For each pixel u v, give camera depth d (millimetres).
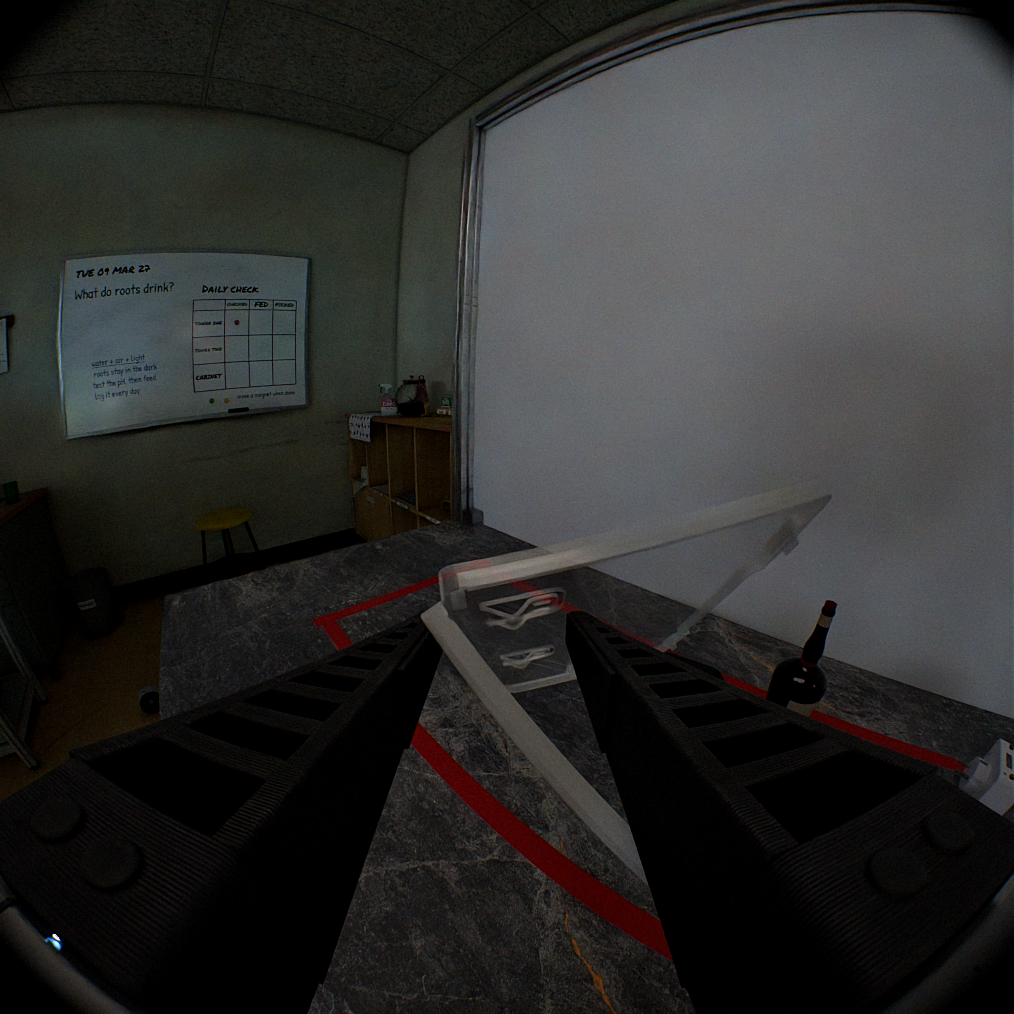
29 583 710
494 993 101
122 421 1262
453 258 1814
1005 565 199
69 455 1067
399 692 53
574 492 693
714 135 344
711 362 465
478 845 212
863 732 259
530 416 735
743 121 305
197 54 547
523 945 135
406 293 2203
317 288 1885
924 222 196
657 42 308
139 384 1289
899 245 233
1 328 595
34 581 752
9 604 575
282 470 2041
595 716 59
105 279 974
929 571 284
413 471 2000
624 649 63
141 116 691
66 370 956
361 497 2248
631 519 615
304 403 2033
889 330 279
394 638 70
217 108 969
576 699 376
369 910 148
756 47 225
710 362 466
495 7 715
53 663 741
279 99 1092
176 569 1634
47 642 738
